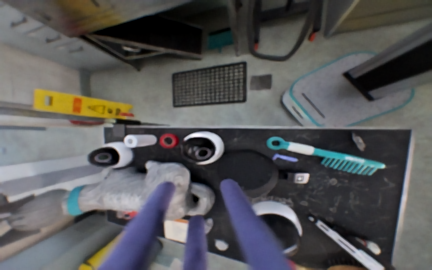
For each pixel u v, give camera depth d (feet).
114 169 1.356
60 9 2.111
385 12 2.276
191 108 3.920
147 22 3.099
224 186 0.323
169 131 1.229
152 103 4.322
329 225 0.899
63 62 4.141
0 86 3.273
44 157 6.428
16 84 3.496
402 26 2.502
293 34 3.029
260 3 2.881
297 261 0.975
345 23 2.521
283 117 3.210
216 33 3.523
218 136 1.091
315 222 0.868
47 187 2.240
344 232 0.827
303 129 0.907
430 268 2.623
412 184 2.614
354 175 0.839
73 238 3.984
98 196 0.937
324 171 0.888
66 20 2.321
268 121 3.317
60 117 0.929
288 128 0.934
